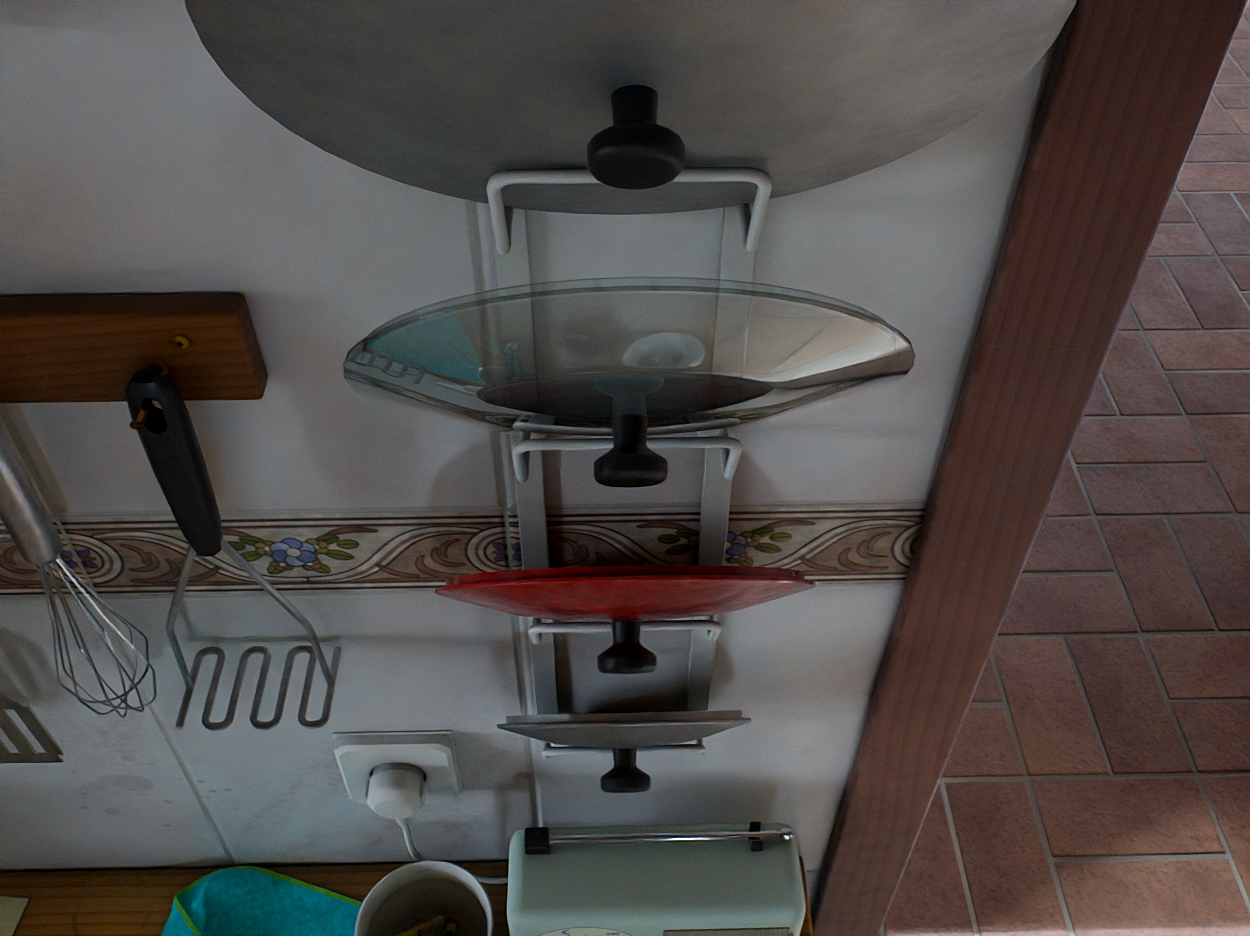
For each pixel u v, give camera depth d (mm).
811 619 754
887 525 689
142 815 918
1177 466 2482
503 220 470
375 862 986
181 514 601
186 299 550
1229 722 2056
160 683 788
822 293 565
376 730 837
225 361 563
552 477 653
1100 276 544
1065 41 464
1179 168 504
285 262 544
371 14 350
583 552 700
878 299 568
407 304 563
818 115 410
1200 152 3330
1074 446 2521
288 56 382
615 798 917
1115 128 489
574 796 913
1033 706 2076
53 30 462
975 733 2038
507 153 433
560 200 497
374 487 655
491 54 365
